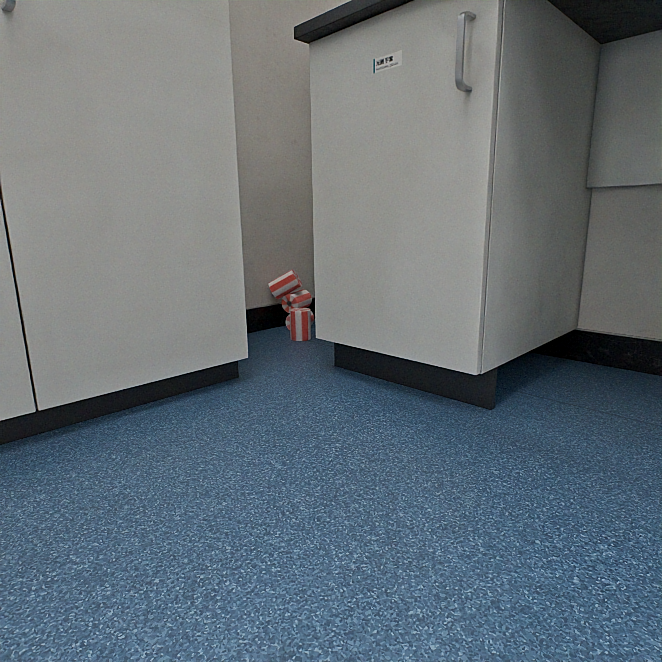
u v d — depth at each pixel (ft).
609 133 3.614
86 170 2.698
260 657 1.374
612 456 2.504
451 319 2.970
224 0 3.135
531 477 2.312
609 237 3.883
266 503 2.130
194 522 2.002
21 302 2.569
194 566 1.744
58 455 2.607
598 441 2.676
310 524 1.977
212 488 2.258
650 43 3.346
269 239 5.508
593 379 3.710
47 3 2.450
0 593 1.629
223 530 1.947
